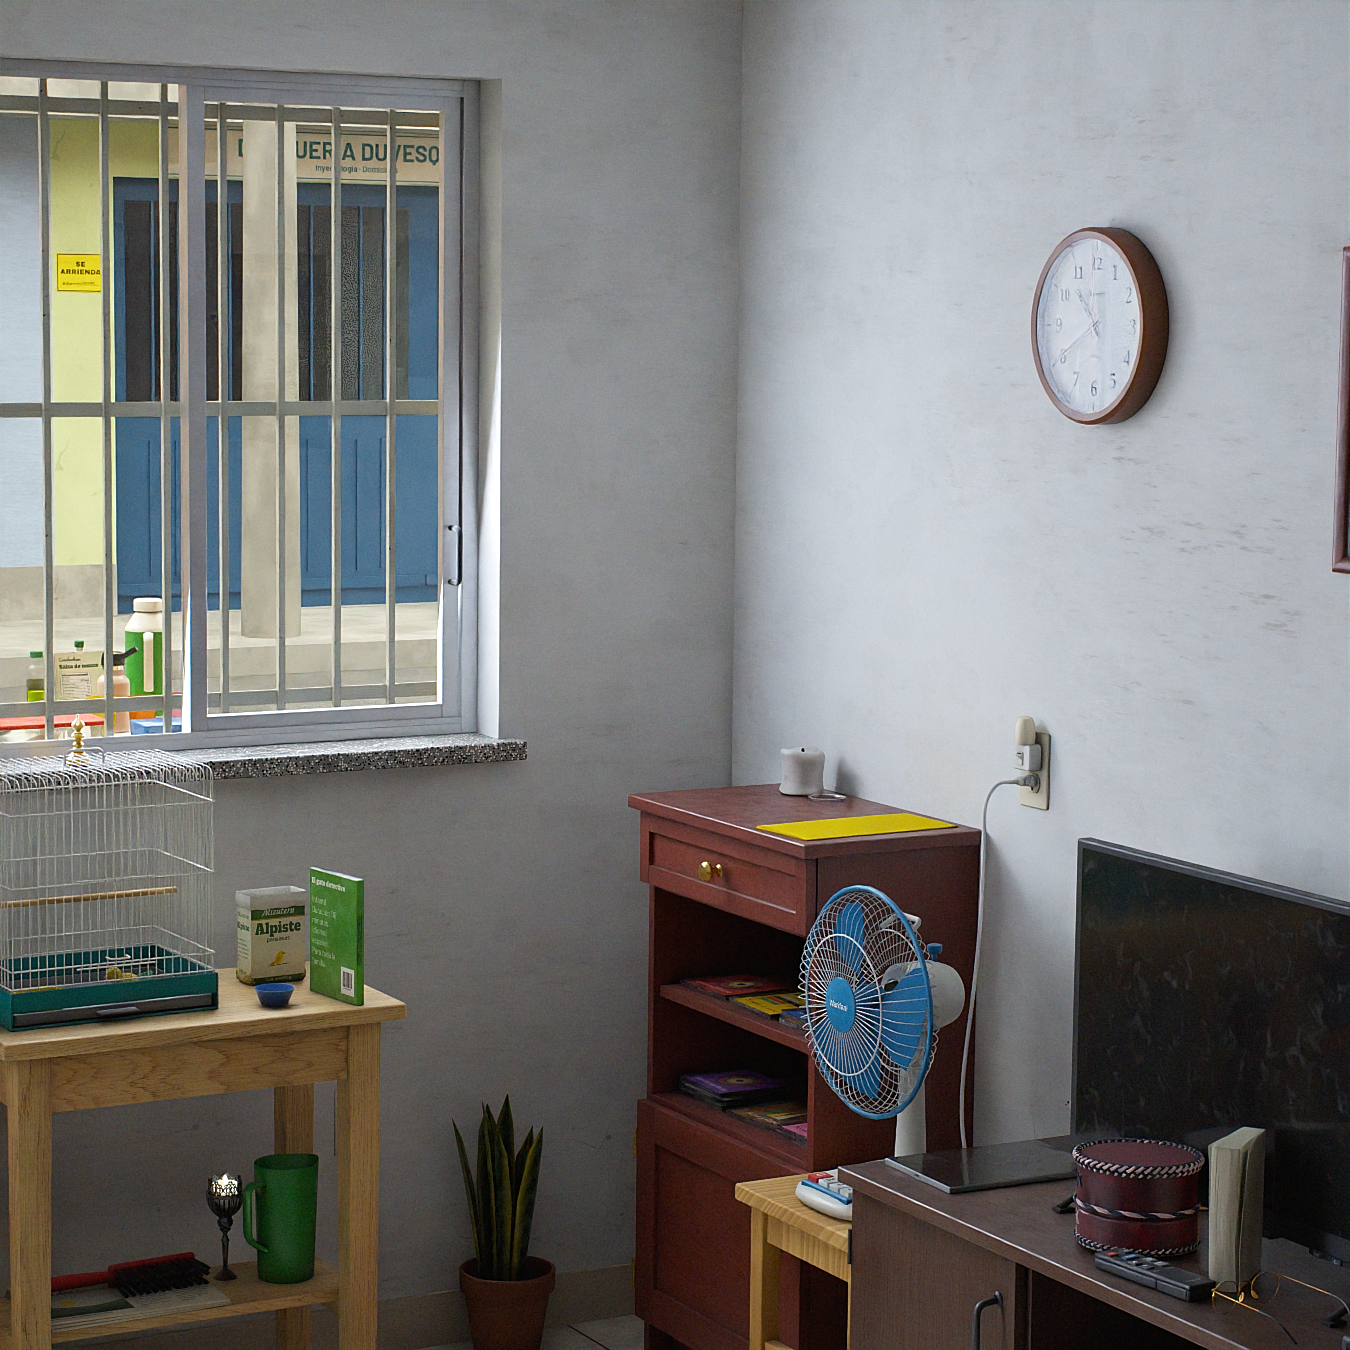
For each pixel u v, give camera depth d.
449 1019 5.537
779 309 5.544
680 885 5.289
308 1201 5.077
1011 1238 4.274
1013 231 4.949
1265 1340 3.874
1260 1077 4.153
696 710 5.706
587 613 5.582
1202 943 4.241
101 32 5.064
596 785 5.626
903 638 5.260
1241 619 4.525
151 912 5.257
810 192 5.442
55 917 4.770
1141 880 4.347
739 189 5.637
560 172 5.468
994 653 5.042
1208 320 4.558
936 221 5.125
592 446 5.552
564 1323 5.698
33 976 5.010
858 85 5.301
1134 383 4.647
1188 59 4.571
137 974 5.091
